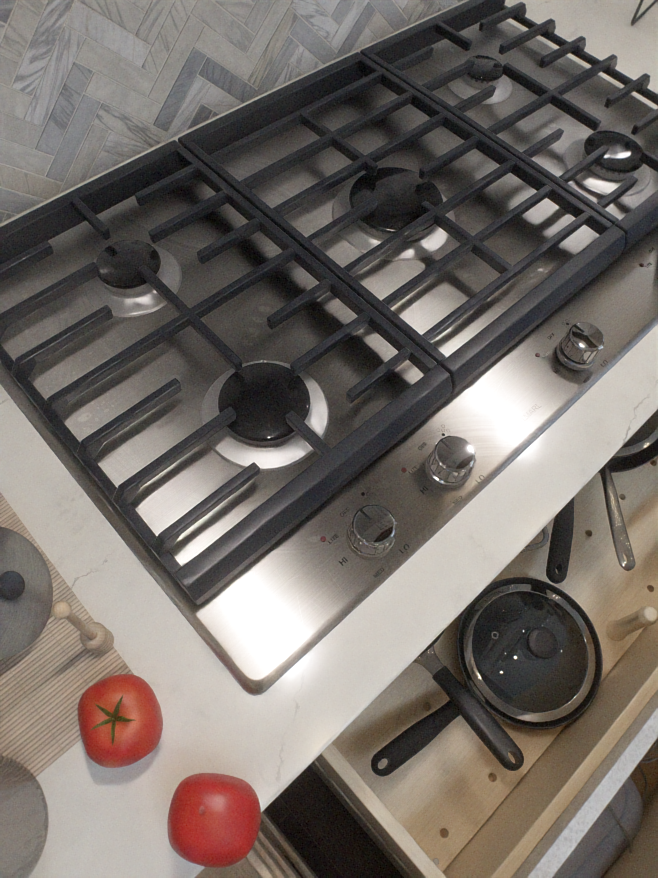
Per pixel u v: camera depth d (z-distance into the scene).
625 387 0.655
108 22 0.639
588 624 0.909
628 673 0.838
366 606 0.532
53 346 0.578
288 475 0.576
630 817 1.016
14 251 0.655
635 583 0.985
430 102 0.780
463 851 0.794
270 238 0.669
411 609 0.533
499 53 0.865
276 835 1.001
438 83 0.808
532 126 0.843
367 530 0.520
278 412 0.575
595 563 0.998
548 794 0.712
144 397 0.606
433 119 0.764
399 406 0.565
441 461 0.555
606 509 0.964
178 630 0.513
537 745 0.866
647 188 0.797
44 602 0.500
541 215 0.760
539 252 0.667
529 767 0.852
